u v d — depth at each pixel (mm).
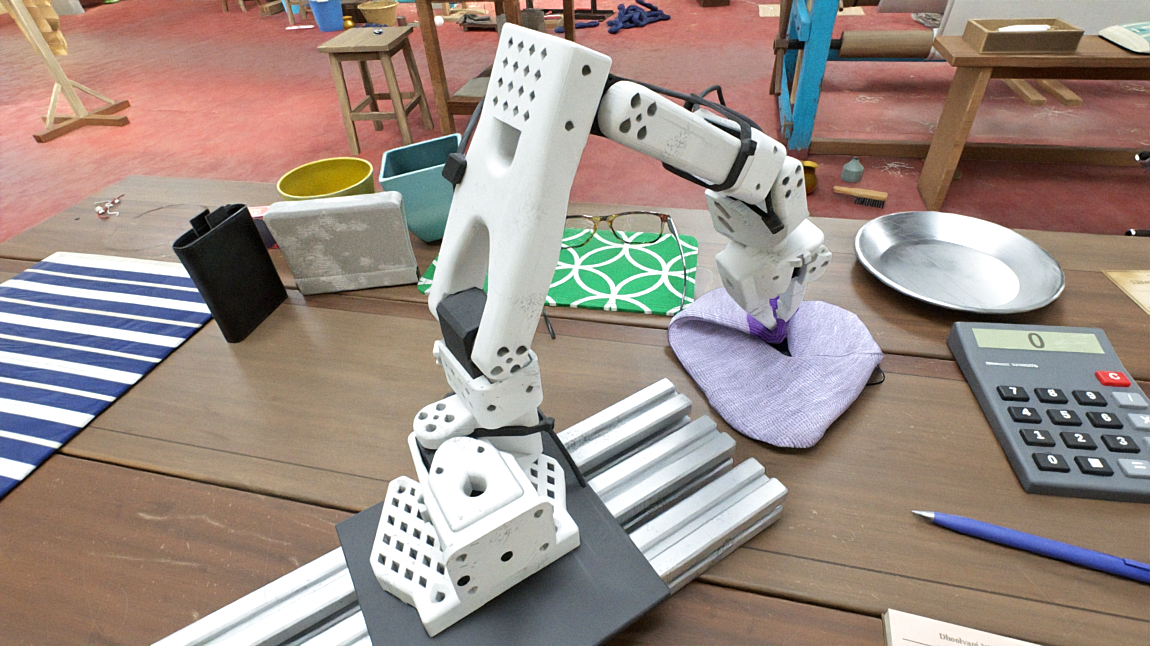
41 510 391
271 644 292
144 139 3191
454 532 244
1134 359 443
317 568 315
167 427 445
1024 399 398
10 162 3029
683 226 639
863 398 429
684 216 656
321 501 386
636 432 377
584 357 481
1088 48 1736
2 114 3715
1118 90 2941
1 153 3144
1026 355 430
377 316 542
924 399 424
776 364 437
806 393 404
